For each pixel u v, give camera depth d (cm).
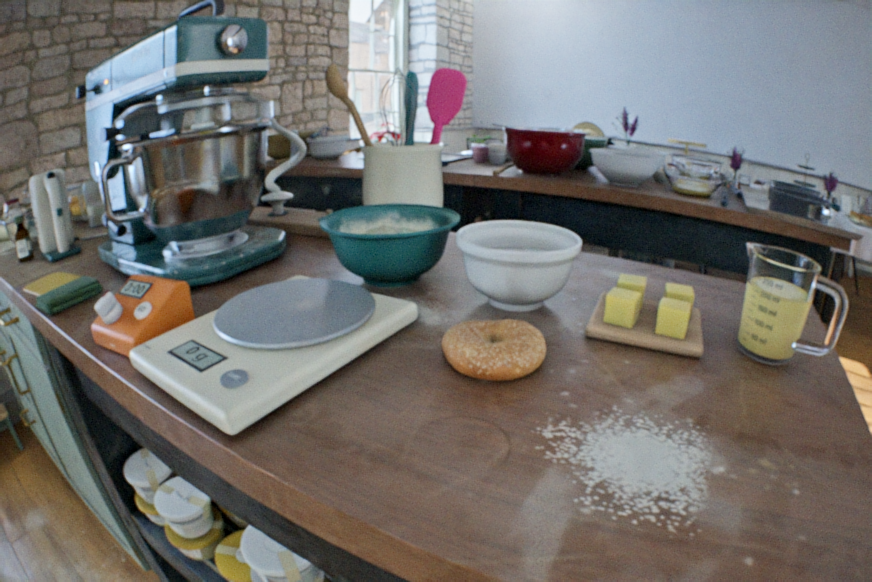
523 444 32.0
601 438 32.3
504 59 500.1
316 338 39.2
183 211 56.0
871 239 227.0
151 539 76.3
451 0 445.9
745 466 28.1
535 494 27.5
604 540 23.8
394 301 48.4
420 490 28.0
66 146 171.2
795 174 391.4
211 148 53.7
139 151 50.8
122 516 83.2
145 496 73.7
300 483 28.0
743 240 123.0
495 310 52.5
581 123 372.4
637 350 44.0
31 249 78.0
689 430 32.4
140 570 109.9
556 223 150.1
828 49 321.6
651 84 437.1
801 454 28.3
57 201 71.9
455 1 453.3
